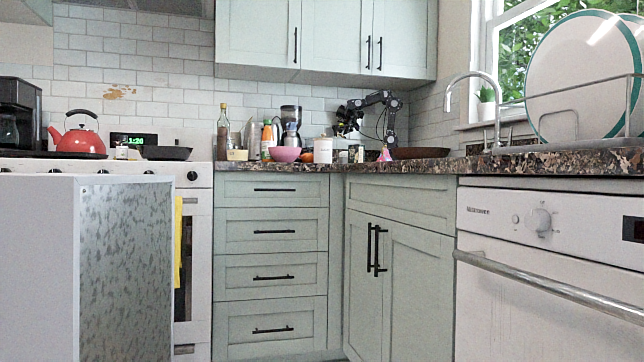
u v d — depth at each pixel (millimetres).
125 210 990
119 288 969
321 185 1771
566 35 779
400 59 2155
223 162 1638
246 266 1704
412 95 2479
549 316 693
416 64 2179
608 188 594
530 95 880
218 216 1662
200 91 2205
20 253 806
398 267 1282
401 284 1261
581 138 770
